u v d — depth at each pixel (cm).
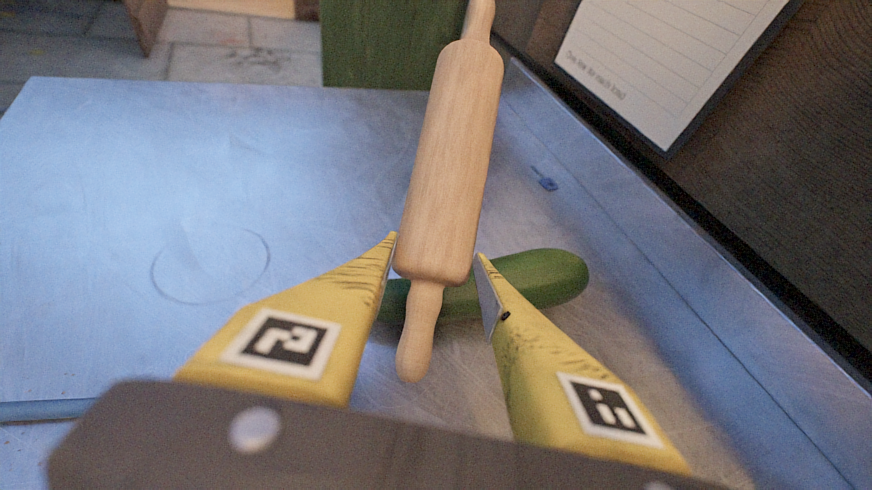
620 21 38.9
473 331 28.7
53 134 33.4
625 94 39.4
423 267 16.7
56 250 25.9
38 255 25.3
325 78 92.6
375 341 26.4
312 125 43.2
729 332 32.9
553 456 5.7
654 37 35.8
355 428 5.2
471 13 22.0
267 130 40.7
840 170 26.7
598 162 43.9
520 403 8.9
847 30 25.5
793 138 28.9
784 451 27.4
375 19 85.2
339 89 50.6
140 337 23.1
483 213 38.9
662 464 7.2
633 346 31.1
